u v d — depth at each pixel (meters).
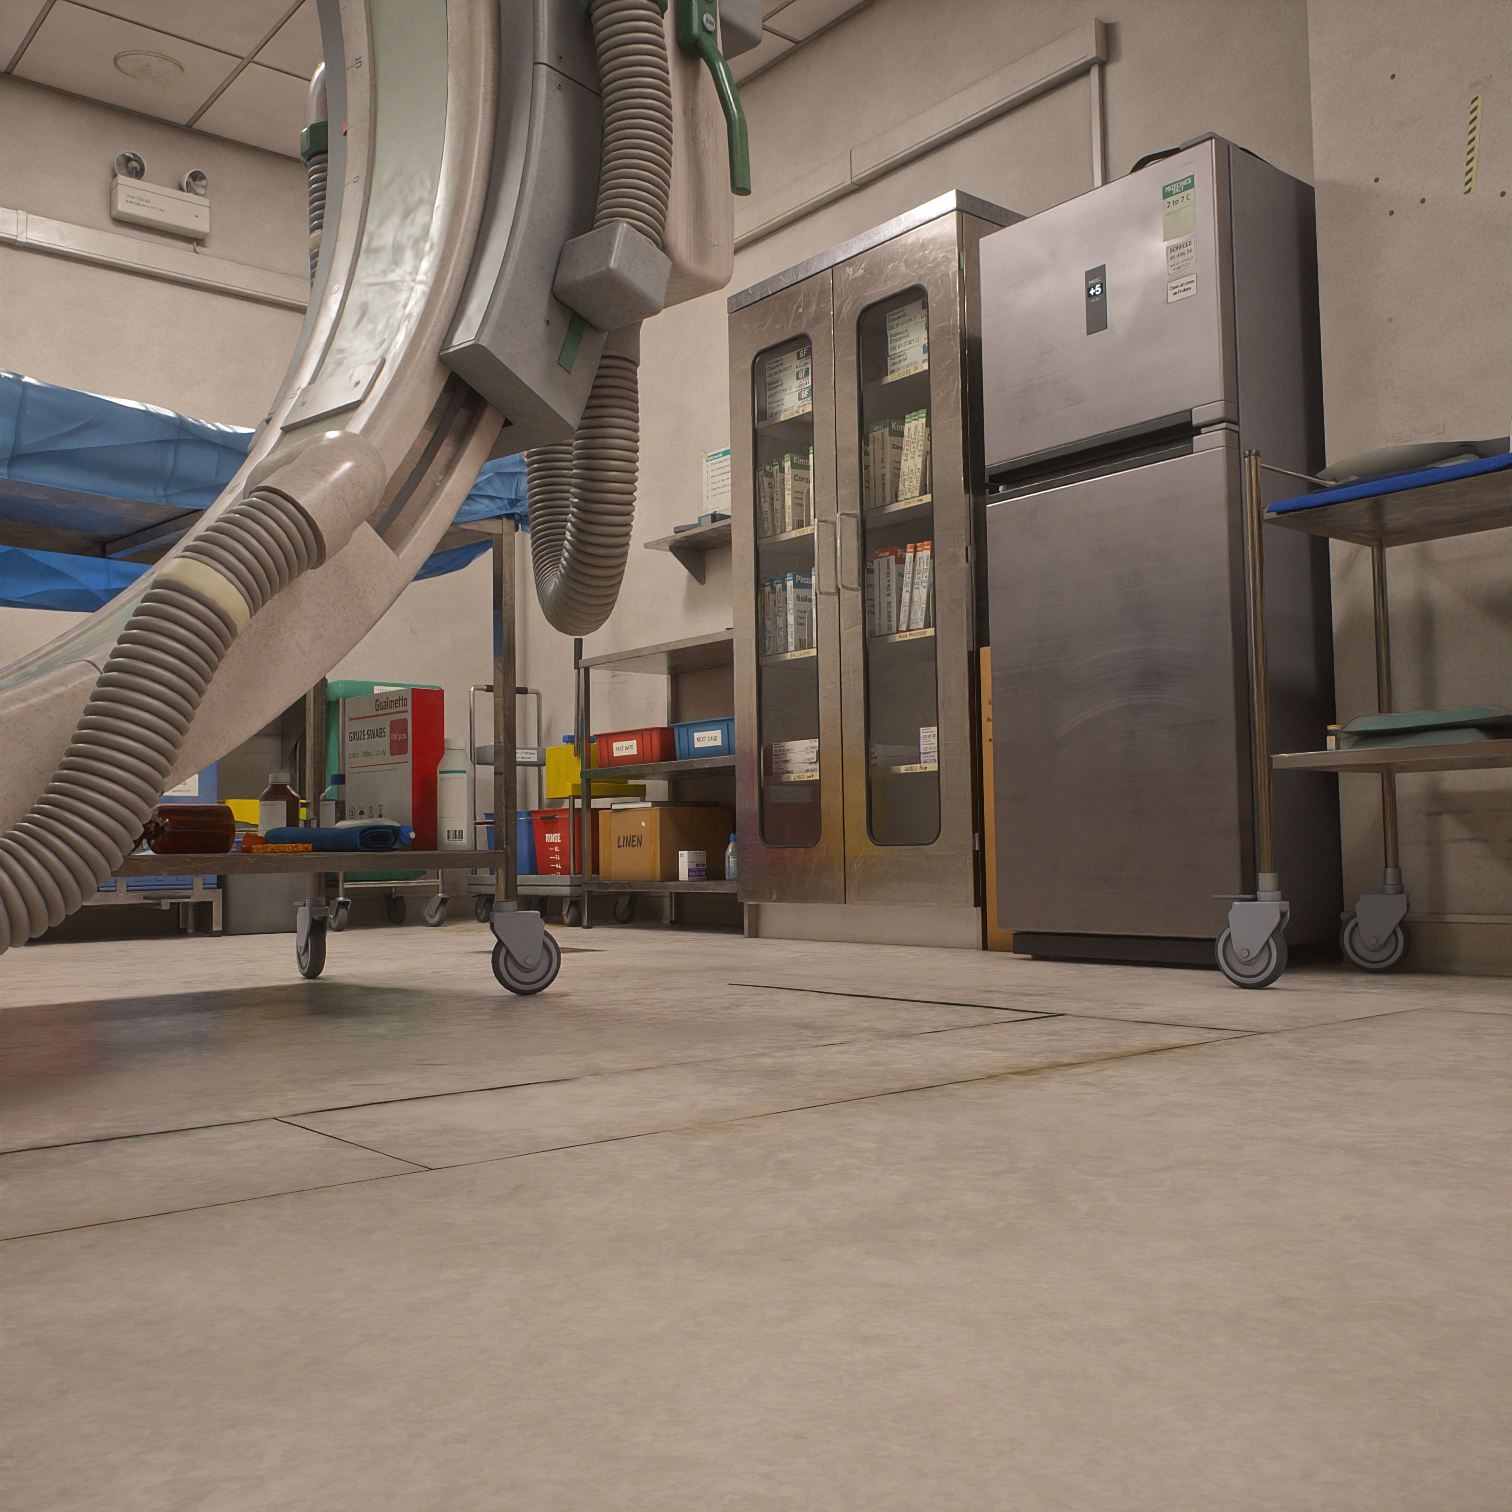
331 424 1.644
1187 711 2.963
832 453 4.066
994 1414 0.654
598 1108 1.462
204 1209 1.065
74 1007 2.583
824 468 4.090
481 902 5.649
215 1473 0.605
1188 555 2.970
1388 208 2.929
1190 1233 0.953
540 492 2.241
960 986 2.694
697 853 4.697
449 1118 1.420
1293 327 3.102
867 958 3.434
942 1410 0.660
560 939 4.429
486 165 1.694
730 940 4.232
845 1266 0.891
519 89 1.680
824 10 4.718
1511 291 2.742
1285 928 2.952
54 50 4.873
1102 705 3.122
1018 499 3.313
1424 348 2.866
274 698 1.452
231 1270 0.905
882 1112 1.412
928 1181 1.115
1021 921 3.276
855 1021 2.170
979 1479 0.587
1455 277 2.823
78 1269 0.913
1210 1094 1.483
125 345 5.227
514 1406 0.673
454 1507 0.570
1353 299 2.980
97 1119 1.447
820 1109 1.433
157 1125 1.409
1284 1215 0.995
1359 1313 0.785
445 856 2.566
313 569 1.348
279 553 1.276
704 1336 0.766
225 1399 0.688
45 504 2.524
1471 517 2.676
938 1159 1.194
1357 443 2.966
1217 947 2.589
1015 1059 1.751
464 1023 2.230
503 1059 1.827
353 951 4.021
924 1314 0.796
